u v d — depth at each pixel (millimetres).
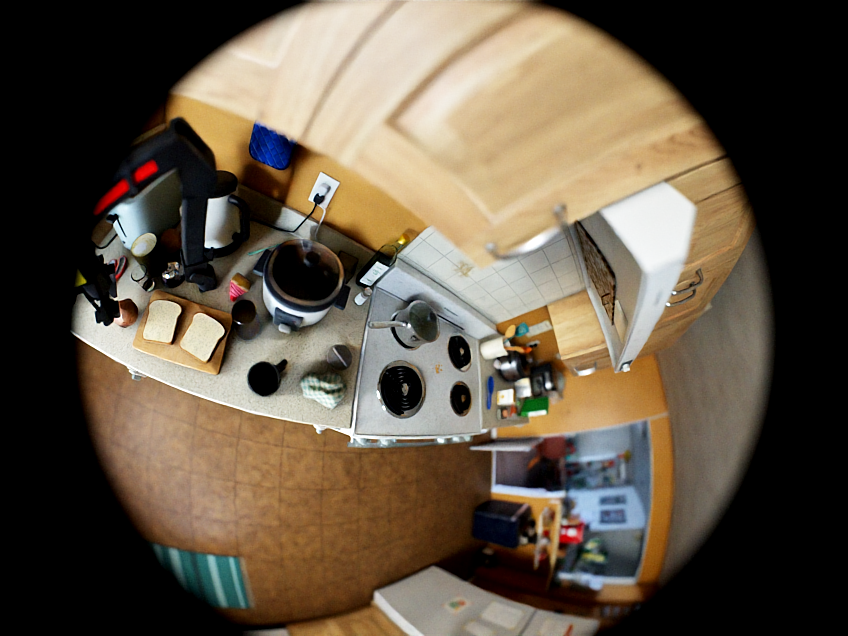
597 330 703
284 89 73
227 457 681
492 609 520
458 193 214
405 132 148
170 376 222
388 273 726
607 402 1603
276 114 95
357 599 650
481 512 1770
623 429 2965
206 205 168
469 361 1082
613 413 1503
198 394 270
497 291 888
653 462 922
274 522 688
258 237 475
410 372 768
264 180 380
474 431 951
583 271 681
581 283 758
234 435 768
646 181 116
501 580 1175
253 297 440
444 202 228
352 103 108
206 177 123
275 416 403
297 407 454
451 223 259
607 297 446
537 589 848
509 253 256
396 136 148
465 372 1047
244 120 193
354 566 832
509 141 143
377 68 76
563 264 675
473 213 240
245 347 396
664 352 1050
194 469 492
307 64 56
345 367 580
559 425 1960
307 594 485
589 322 744
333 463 1155
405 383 735
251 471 753
